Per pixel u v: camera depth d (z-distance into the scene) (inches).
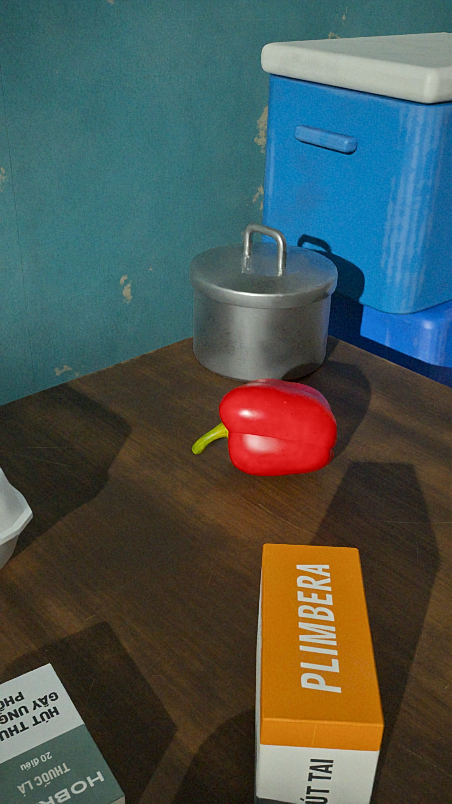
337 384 28.93
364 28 42.47
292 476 23.84
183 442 25.29
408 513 22.43
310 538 21.36
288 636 14.12
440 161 30.42
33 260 33.99
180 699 16.71
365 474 24.03
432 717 16.48
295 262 28.79
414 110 29.37
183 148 37.21
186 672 17.33
